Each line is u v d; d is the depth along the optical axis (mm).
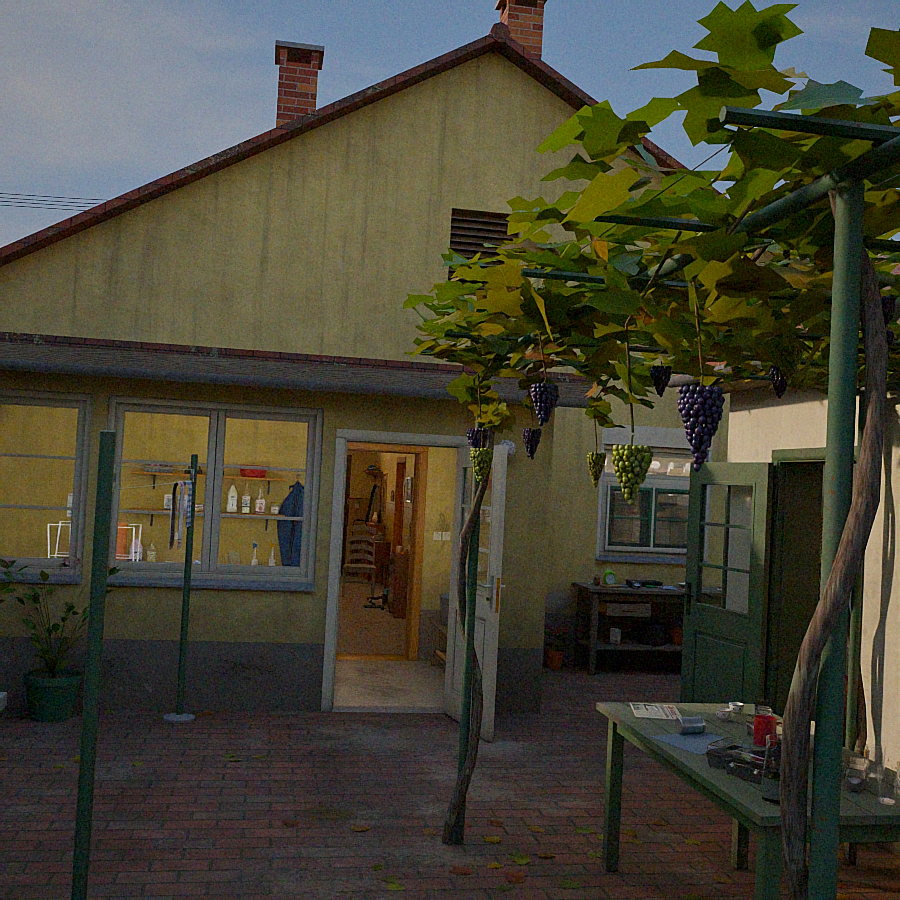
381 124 9799
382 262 9772
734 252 2174
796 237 2271
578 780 6022
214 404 7400
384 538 16943
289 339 9597
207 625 7320
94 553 3168
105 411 7223
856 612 5248
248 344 9527
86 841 3146
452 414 7677
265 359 7138
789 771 1799
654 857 4812
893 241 2470
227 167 9526
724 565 6743
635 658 10150
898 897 4475
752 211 2305
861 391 5298
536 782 5936
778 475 6382
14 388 7128
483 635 6962
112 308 9312
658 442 10239
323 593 7474
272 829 4923
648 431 10223
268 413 7488
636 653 10153
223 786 5555
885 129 1722
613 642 9798
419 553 9763
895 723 5082
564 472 10057
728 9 1738
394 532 15799
